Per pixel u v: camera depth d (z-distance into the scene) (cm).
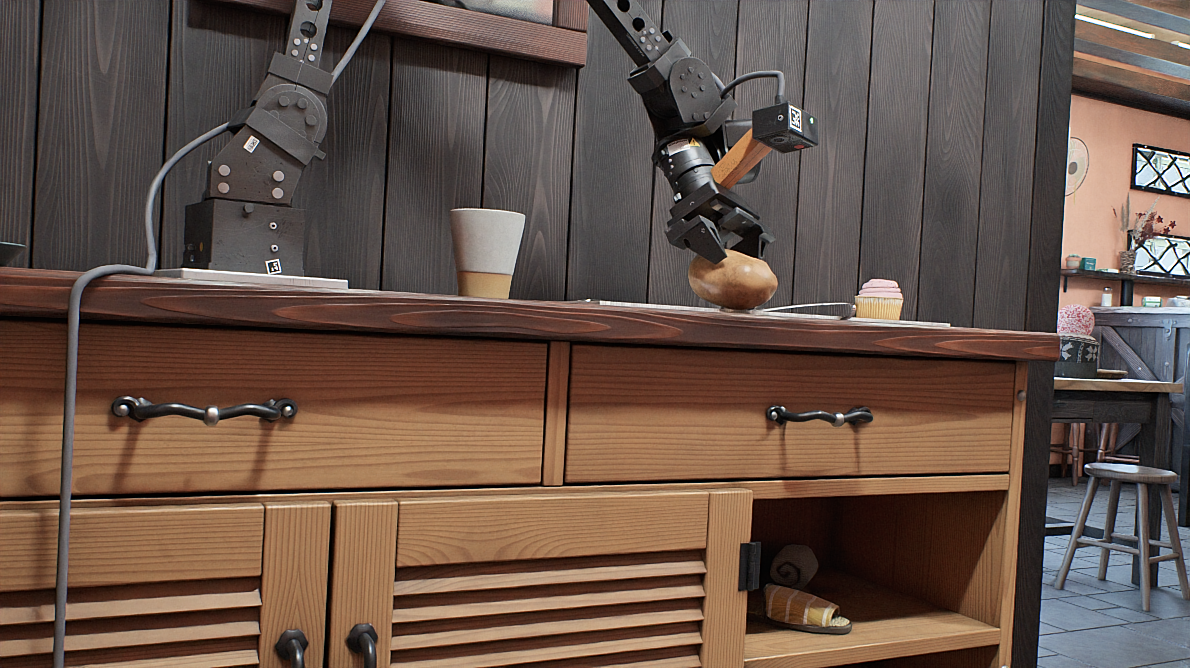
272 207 95.2
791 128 106.3
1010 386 126.3
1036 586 179.2
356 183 123.0
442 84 127.4
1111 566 406.8
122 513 79.8
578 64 133.0
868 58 158.0
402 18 122.2
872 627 124.8
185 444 83.5
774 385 110.1
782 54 150.6
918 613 132.3
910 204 162.9
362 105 123.0
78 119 109.5
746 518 106.6
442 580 92.4
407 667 91.1
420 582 91.5
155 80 112.7
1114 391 364.9
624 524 100.1
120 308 78.0
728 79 146.4
